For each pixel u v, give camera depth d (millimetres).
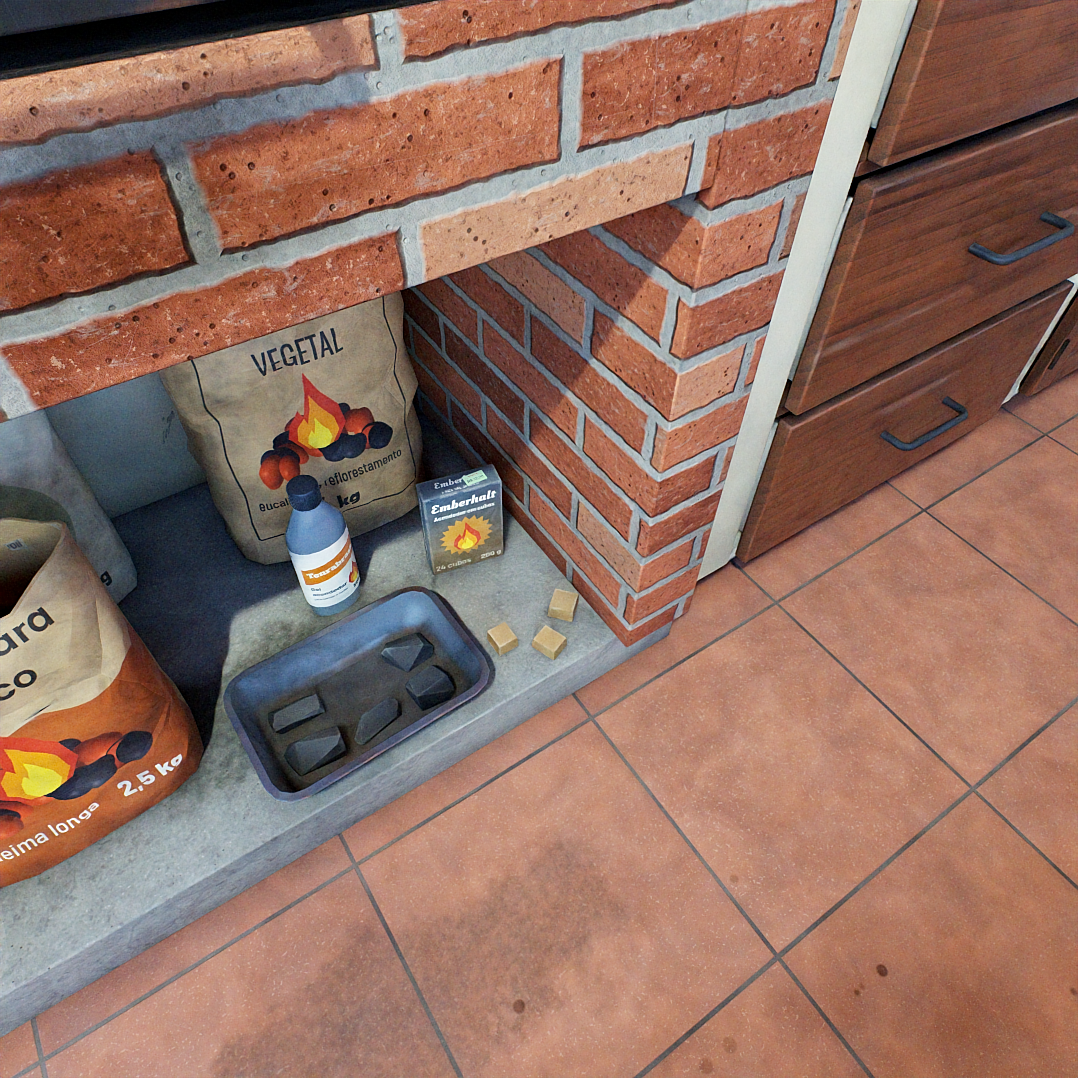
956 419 960
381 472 994
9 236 300
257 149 330
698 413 674
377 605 906
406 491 1044
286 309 387
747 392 698
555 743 935
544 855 849
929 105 576
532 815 878
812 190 595
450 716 869
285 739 847
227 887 793
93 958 733
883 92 595
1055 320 1092
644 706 969
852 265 659
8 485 787
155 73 293
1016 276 867
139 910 733
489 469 927
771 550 1137
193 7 319
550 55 378
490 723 896
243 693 845
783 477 864
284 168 342
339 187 361
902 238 677
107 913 731
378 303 847
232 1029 740
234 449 860
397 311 873
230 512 945
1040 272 899
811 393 770
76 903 737
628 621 892
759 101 477
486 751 927
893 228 658
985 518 1184
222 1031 739
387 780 841
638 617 889
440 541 952
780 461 834
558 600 953
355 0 328
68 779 692
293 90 323
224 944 788
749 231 552
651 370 647
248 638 932
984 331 919
